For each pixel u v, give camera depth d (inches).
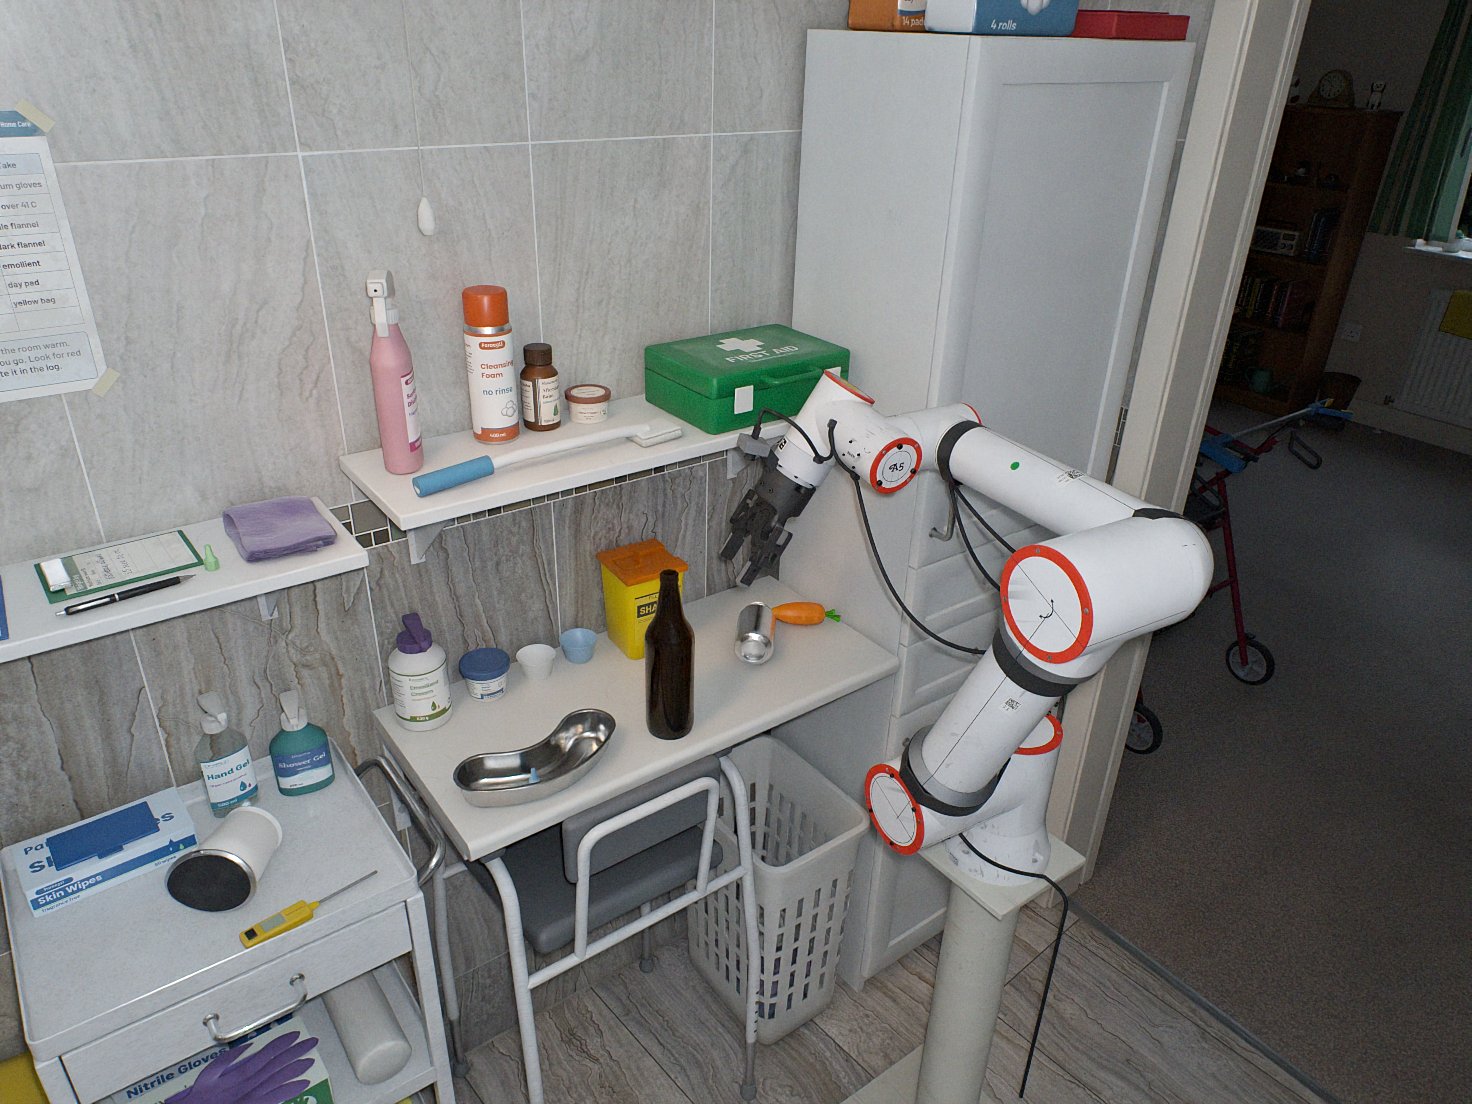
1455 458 197.95
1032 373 66.16
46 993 45.63
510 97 53.32
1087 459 74.06
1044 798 53.59
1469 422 195.48
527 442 57.63
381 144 50.45
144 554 48.60
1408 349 203.96
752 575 55.99
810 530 74.22
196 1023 46.46
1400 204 195.87
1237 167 65.78
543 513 64.51
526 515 63.81
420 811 56.12
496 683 63.09
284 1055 55.54
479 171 53.85
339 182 49.97
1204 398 74.77
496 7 51.20
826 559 73.58
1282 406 215.16
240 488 52.77
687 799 59.57
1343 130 201.92
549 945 59.50
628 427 57.18
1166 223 68.45
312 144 48.62
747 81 61.35
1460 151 186.39
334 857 53.37
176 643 53.87
